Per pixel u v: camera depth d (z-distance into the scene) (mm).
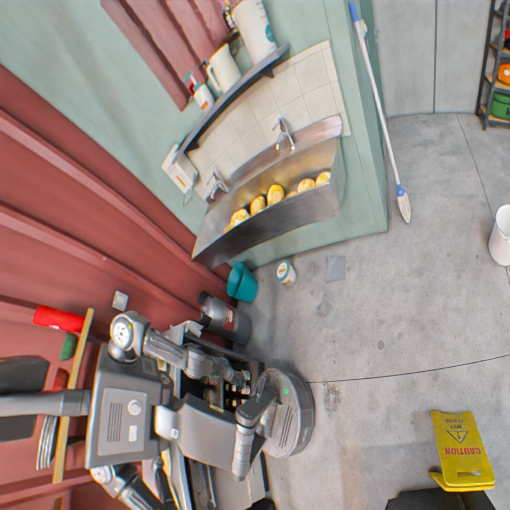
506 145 1893
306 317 1405
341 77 565
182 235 693
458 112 2067
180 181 399
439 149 1843
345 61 507
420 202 1646
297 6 214
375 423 1218
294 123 663
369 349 1340
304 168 806
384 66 1472
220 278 1216
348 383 1283
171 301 606
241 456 510
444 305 1408
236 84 285
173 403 273
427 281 1456
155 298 446
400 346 1342
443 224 1582
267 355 1331
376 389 1273
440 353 1326
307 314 1411
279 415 978
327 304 1428
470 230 1565
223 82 241
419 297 1426
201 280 975
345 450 1169
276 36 273
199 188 596
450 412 1229
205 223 722
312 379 1289
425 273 1472
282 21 234
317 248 1559
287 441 949
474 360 1309
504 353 1315
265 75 360
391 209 1633
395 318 1391
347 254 1531
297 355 1332
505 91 1491
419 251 1520
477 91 1795
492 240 1401
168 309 584
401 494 1060
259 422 865
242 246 770
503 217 1392
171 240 561
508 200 1657
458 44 1287
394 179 1730
